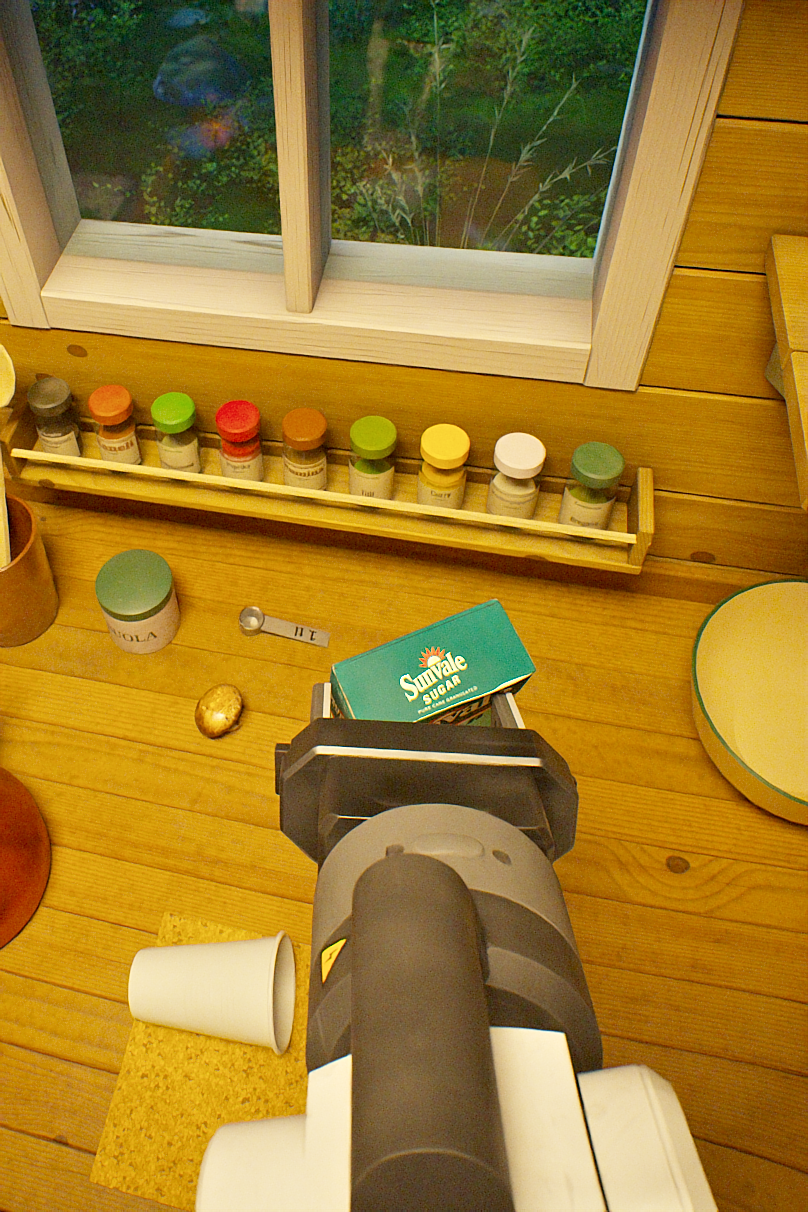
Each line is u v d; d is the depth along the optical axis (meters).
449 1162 0.198
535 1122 0.234
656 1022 0.732
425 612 0.985
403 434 0.917
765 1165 0.669
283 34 0.668
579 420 0.851
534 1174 0.224
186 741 0.917
